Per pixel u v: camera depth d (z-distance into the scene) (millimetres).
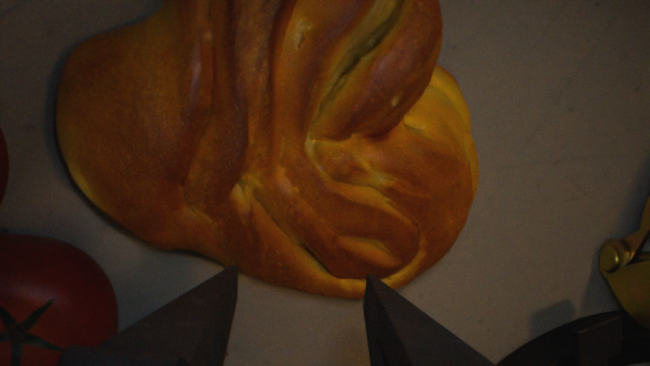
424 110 295
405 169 289
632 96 369
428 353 178
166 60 254
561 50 340
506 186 377
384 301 201
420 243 321
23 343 278
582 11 331
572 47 341
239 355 387
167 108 256
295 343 395
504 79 339
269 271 309
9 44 264
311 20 256
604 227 418
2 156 248
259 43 251
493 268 409
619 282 416
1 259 273
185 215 279
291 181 284
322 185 284
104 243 323
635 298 406
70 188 303
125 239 325
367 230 302
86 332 286
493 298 424
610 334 411
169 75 254
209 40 251
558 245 415
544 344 449
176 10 250
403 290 397
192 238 286
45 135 287
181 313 180
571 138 372
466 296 416
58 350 283
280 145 275
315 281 322
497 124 353
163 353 162
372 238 307
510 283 421
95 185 275
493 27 322
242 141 263
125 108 256
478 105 343
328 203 288
